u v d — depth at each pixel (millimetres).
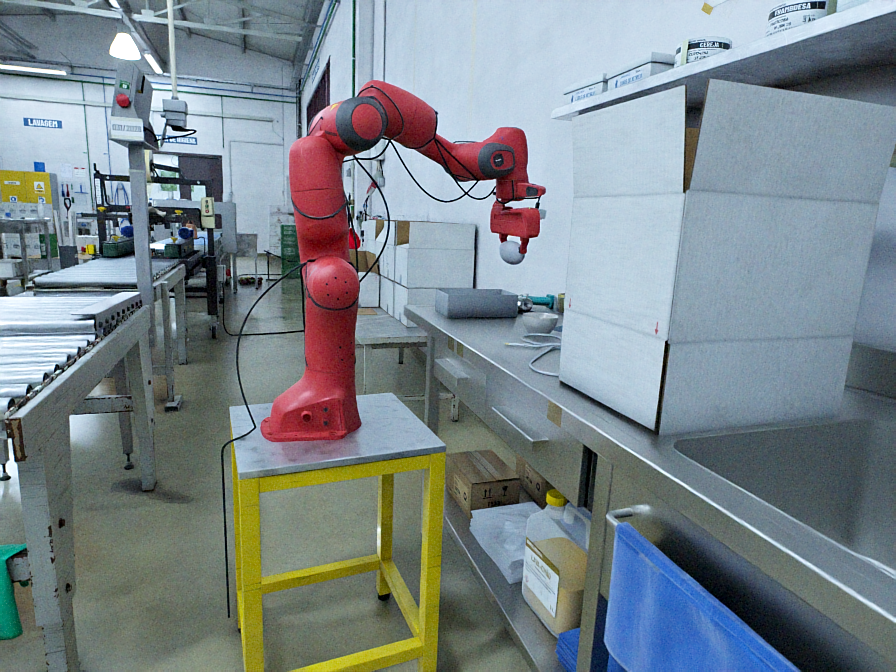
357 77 5778
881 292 1116
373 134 1126
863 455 962
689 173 1106
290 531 1970
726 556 653
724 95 741
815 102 793
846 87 1172
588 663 932
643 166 837
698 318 816
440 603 1633
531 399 1049
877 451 959
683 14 1610
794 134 797
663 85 1322
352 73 5868
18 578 1147
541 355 1307
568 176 2223
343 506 2154
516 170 1446
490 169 1386
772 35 1030
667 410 833
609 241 930
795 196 831
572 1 2164
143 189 2245
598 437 843
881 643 461
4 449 2222
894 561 946
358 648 1451
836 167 840
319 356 1207
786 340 885
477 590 1697
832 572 510
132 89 2048
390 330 3015
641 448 777
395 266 3340
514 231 1493
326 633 1498
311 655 1422
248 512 1062
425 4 3992
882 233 1112
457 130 3427
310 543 1904
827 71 1154
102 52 11960
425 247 3060
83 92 11968
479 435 2921
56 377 1245
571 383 1052
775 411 909
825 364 926
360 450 1158
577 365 1030
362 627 1525
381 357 4450
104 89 12080
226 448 2634
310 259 1203
